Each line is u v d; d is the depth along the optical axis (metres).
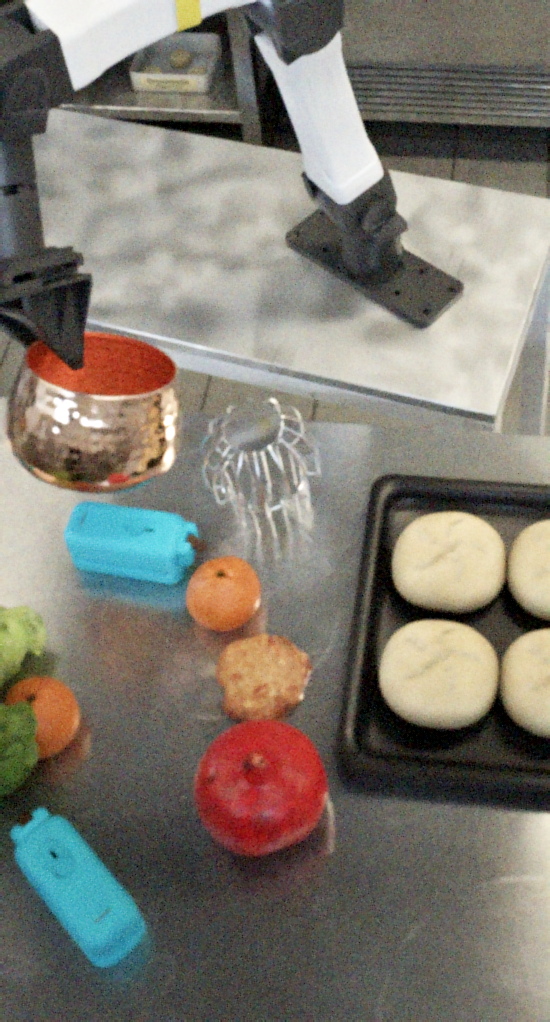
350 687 0.978
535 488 1.104
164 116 2.723
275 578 1.074
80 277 1.028
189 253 1.419
